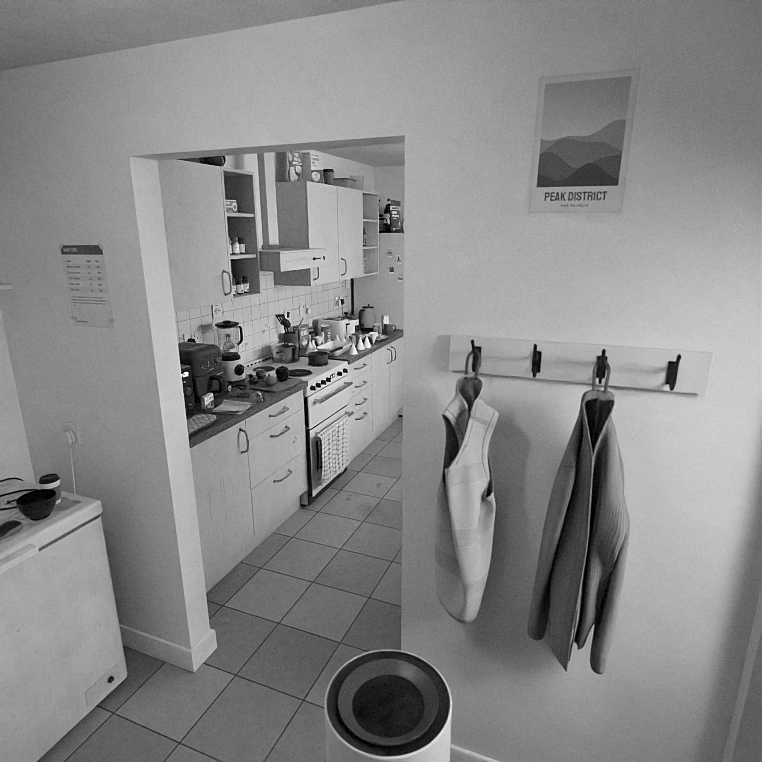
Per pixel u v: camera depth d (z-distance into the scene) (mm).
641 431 1314
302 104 1432
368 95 1358
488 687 1693
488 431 1356
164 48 1548
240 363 3274
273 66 1436
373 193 4645
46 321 2049
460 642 1689
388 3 1284
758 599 1311
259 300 3757
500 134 1263
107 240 1823
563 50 1171
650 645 1448
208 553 2613
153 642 2293
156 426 1966
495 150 1277
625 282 1242
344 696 1003
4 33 1470
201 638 2285
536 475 1448
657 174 1163
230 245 3042
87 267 1890
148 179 1777
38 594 1764
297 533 3266
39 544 1745
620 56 1134
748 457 1238
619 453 1306
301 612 2588
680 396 1260
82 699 1971
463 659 1702
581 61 1163
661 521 1352
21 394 2225
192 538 2166
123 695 2128
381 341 4462
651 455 1320
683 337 1226
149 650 2320
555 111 1206
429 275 1419
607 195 1209
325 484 3680
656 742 1516
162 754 1887
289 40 1400
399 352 4922
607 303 1269
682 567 1361
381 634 2444
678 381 1236
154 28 1438
